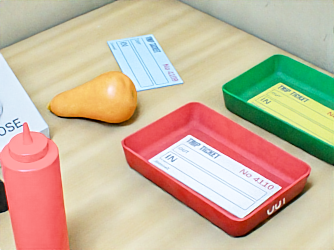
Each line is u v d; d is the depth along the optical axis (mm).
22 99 951
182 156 930
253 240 818
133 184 896
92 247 809
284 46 1160
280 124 949
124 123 997
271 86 1064
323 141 907
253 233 827
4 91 946
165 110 1022
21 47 1162
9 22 1154
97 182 898
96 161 931
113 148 953
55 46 1164
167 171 907
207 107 966
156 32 1200
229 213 848
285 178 896
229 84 1017
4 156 683
